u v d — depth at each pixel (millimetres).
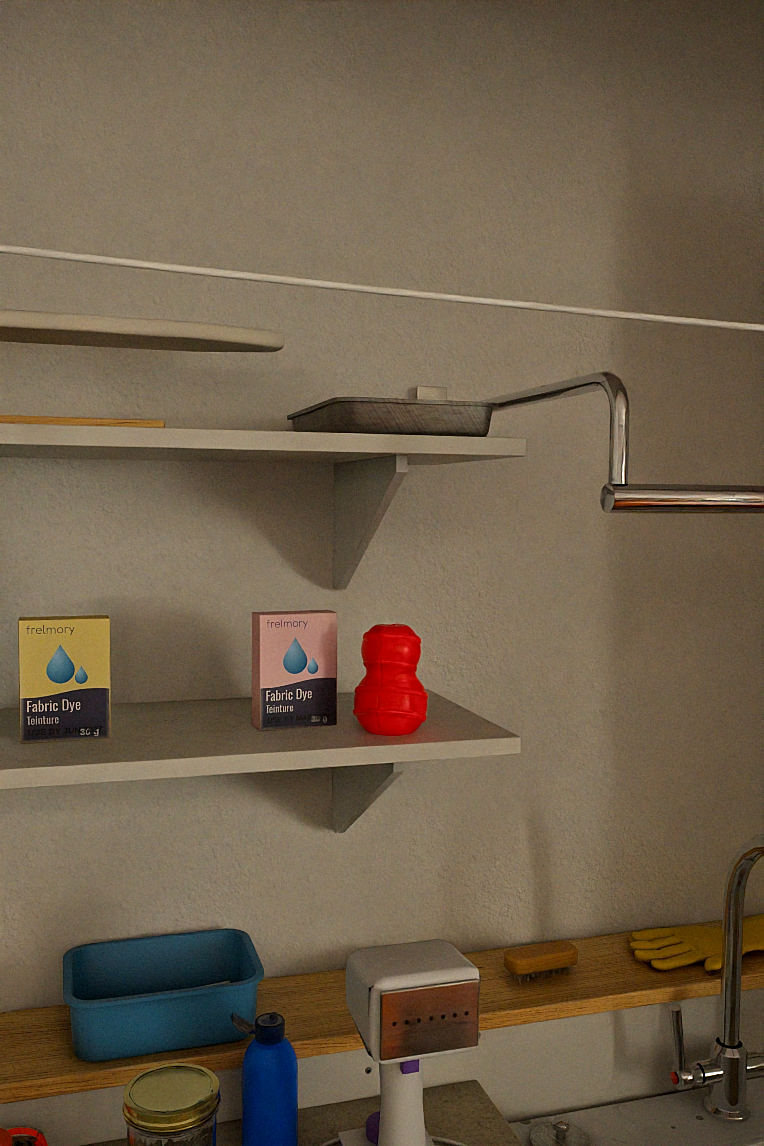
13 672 1172
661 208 1376
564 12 1318
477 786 1350
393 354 1280
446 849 1343
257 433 946
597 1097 1247
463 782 1344
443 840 1340
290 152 1227
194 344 1057
